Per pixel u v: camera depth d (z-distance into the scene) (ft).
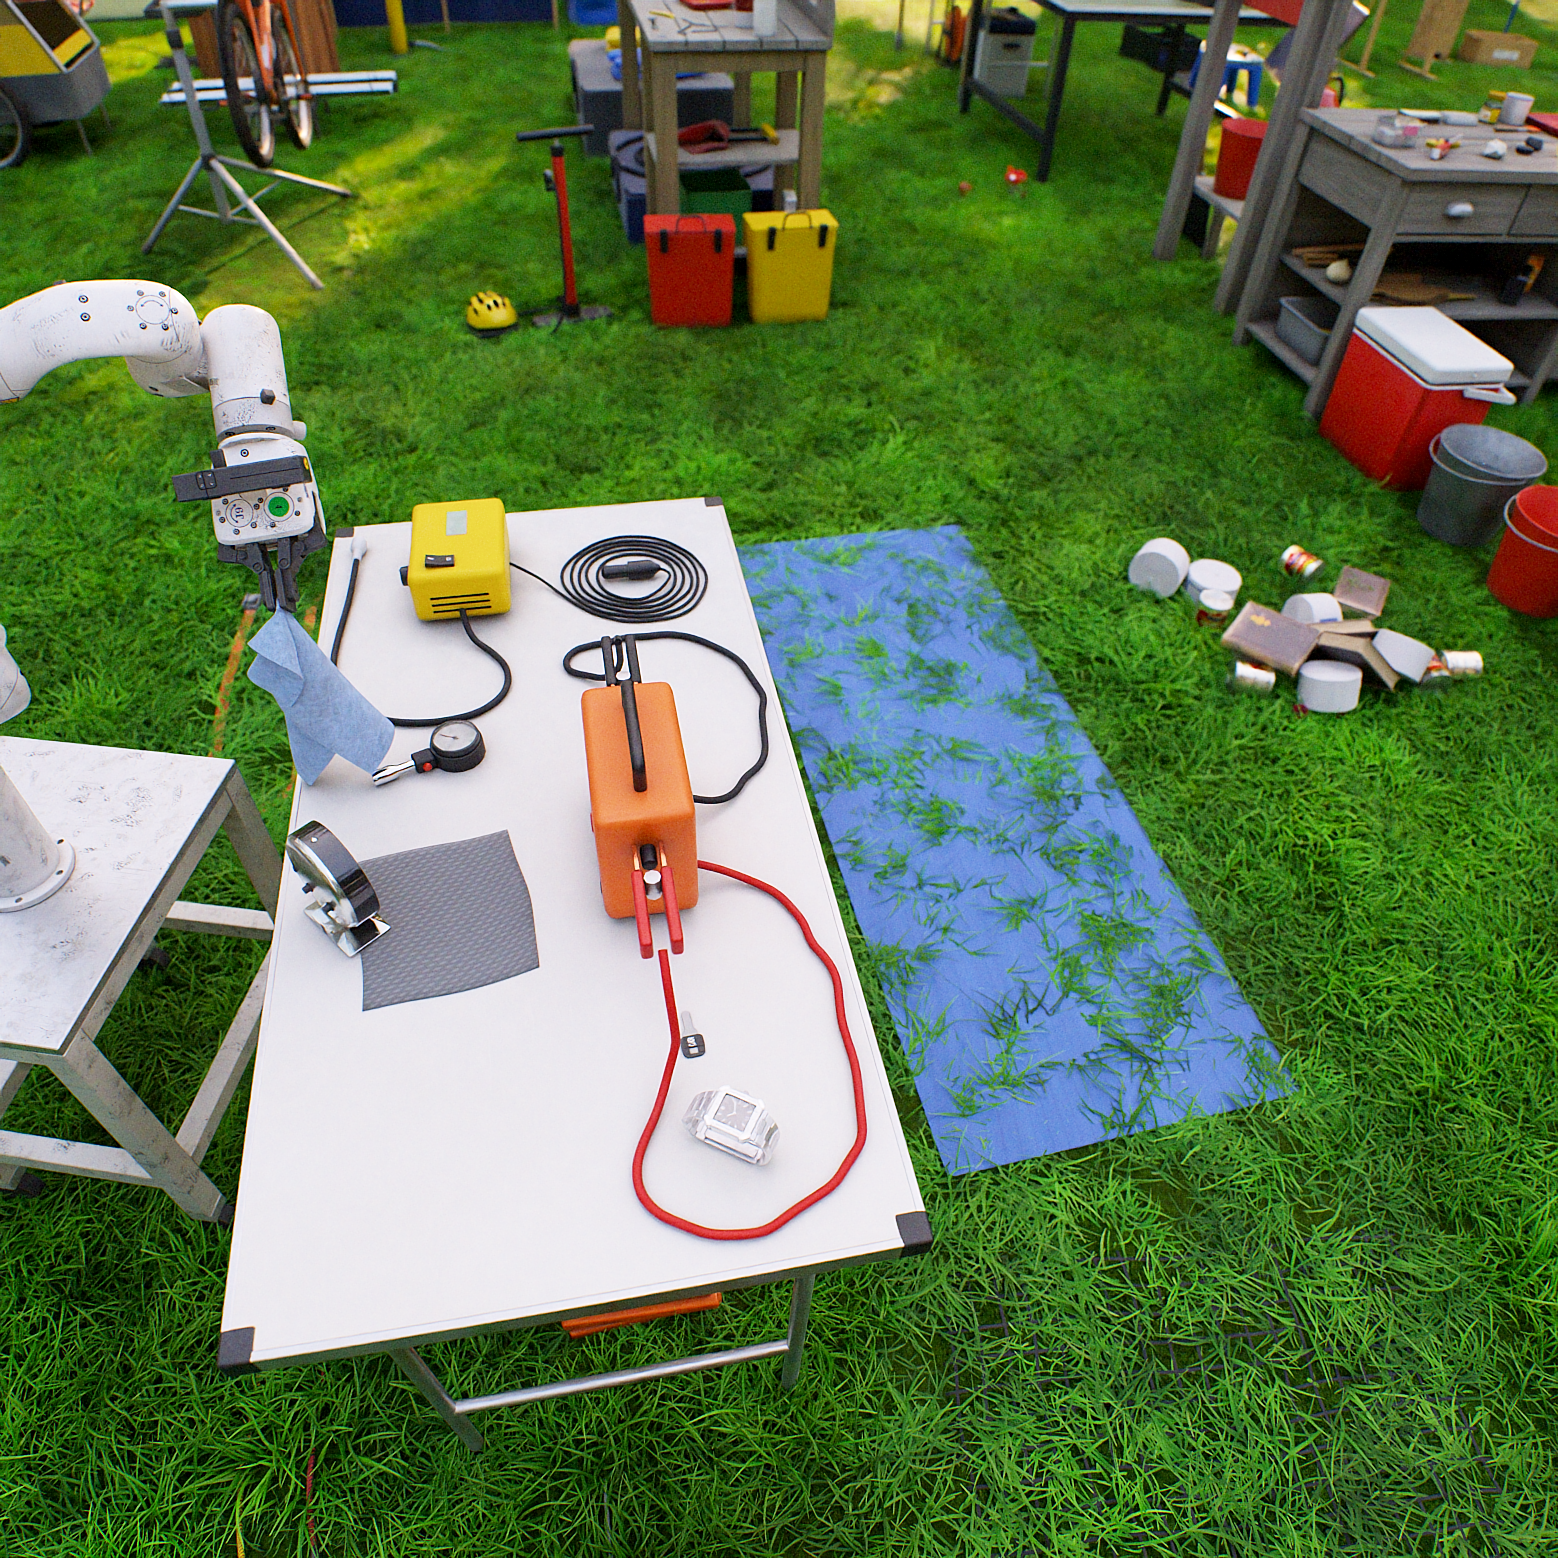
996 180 16.258
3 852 4.067
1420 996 6.279
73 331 3.131
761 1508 4.459
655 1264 2.974
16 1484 4.353
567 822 4.085
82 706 7.534
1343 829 7.294
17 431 10.295
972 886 6.838
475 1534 4.209
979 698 8.084
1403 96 21.625
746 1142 3.030
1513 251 11.611
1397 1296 5.159
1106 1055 6.034
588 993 3.572
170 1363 4.603
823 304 12.457
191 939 6.253
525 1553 4.257
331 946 3.658
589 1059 3.405
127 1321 4.806
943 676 8.242
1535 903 6.890
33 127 17.204
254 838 5.068
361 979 3.573
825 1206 3.107
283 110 12.365
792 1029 3.508
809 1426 4.591
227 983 6.073
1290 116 11.453
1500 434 9.778
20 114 15.131
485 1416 4.619
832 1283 5.140
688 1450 4.565
